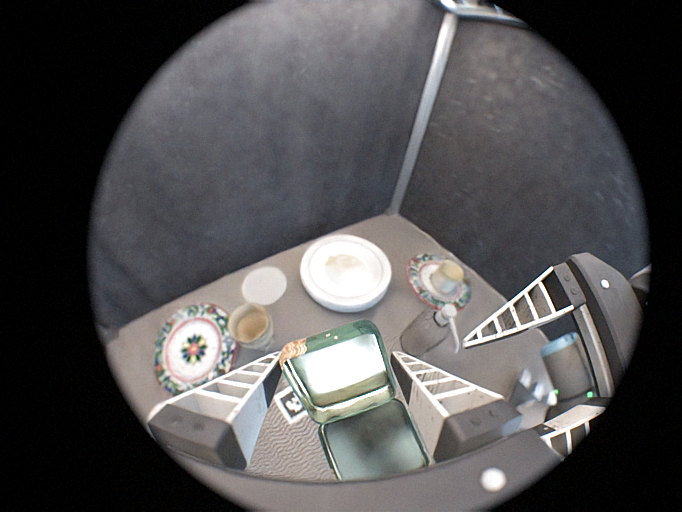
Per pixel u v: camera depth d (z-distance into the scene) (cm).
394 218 79.1
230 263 44.5
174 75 12.9
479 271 62.7
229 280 44.4
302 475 19.9
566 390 19.0
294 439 24.4
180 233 29.6
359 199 64.1
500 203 48.1
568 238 36.0
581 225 32.1
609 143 19.2
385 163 59.6
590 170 25.8
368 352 11.4
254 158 32.7
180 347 28.4
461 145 49.6
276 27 17.0
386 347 40.9
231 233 39.6
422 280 55.8
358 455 8.9
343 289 44.9
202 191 29.0
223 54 15.7
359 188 60.3
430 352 41.5
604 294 6.2
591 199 28.0
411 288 54.4
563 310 7.3
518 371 38.9
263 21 14.9
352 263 51.2
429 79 42.9
